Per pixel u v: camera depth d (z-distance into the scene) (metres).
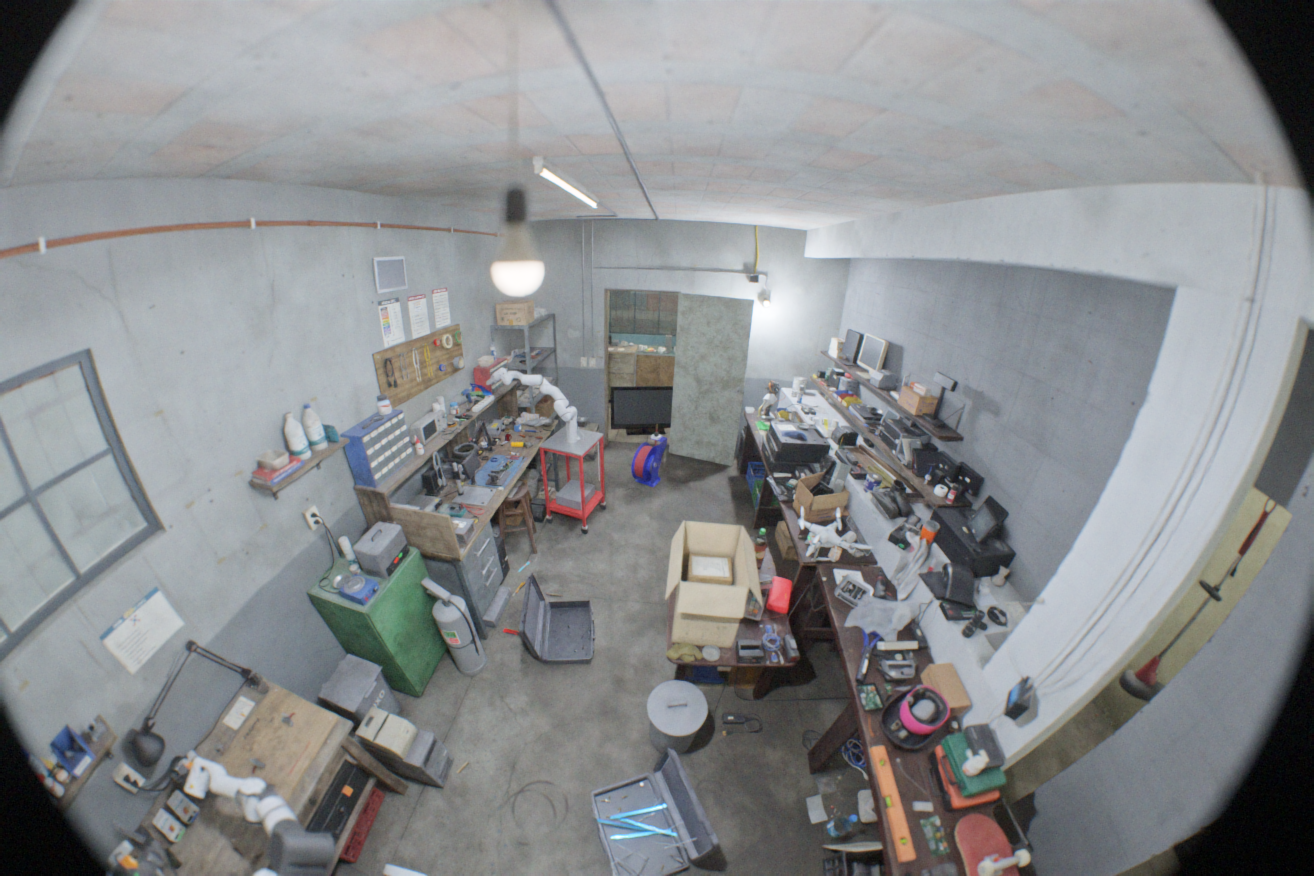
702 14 0.493
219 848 0.443
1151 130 0.321
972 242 1.382
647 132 1.179
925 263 2.471
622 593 2.809
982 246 1.319
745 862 1.146
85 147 0.296
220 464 1.098
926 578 1.573
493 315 3.621
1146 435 0.613
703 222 3.846
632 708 1.950
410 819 1.201
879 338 3.056
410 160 1.314
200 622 0.917
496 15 0.477
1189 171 0.339
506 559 2.883
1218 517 0.365
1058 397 1.338
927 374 2.496
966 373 2.061
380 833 1.093
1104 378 1.069
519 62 0.662
